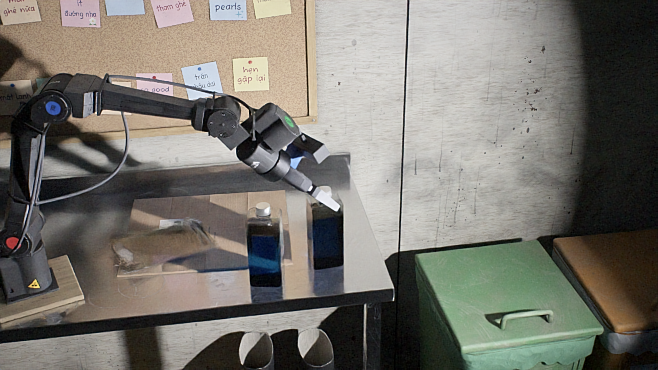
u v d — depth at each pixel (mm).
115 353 2057
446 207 1993
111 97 1281
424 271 1895
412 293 2113
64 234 1661
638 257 1931
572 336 1696
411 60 1780
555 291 1817
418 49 1769
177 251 1589
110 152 1775
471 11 1744
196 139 1793
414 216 1991
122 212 1735
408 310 2140
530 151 1950
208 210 1730
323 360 2073
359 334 2155
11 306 1433
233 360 2131
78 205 1764
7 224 1374
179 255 1577
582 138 1955
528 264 1911
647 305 1768
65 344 2017
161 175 1807
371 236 1638
